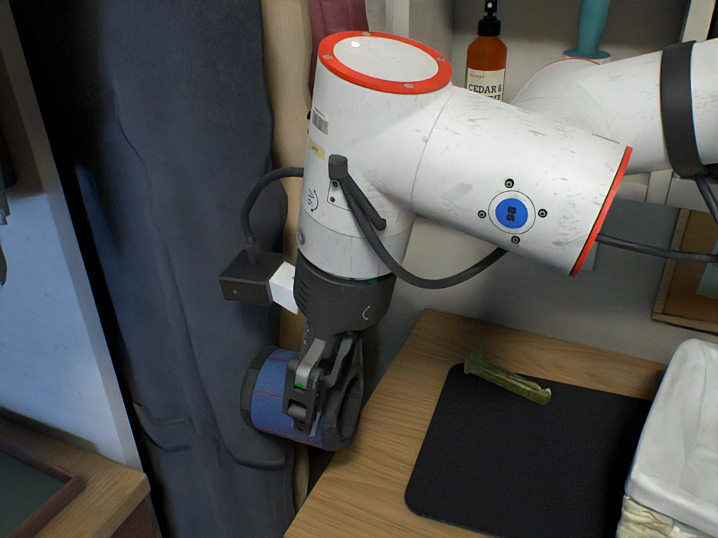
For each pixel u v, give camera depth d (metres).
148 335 0.683
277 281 0.497
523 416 0.810
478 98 0.368
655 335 0.886
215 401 0.682
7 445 0.737
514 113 0.360
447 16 0.765
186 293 0.607
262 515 0.774
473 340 0.949
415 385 0.869
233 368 0.642
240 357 0.631
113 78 0.526
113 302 0.685
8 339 0.706
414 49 0.395
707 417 0.708
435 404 0.837
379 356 1.118
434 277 0.990
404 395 0.852
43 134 0.545
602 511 0.690
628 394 0.847
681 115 0.385
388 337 1.088
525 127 0.352
